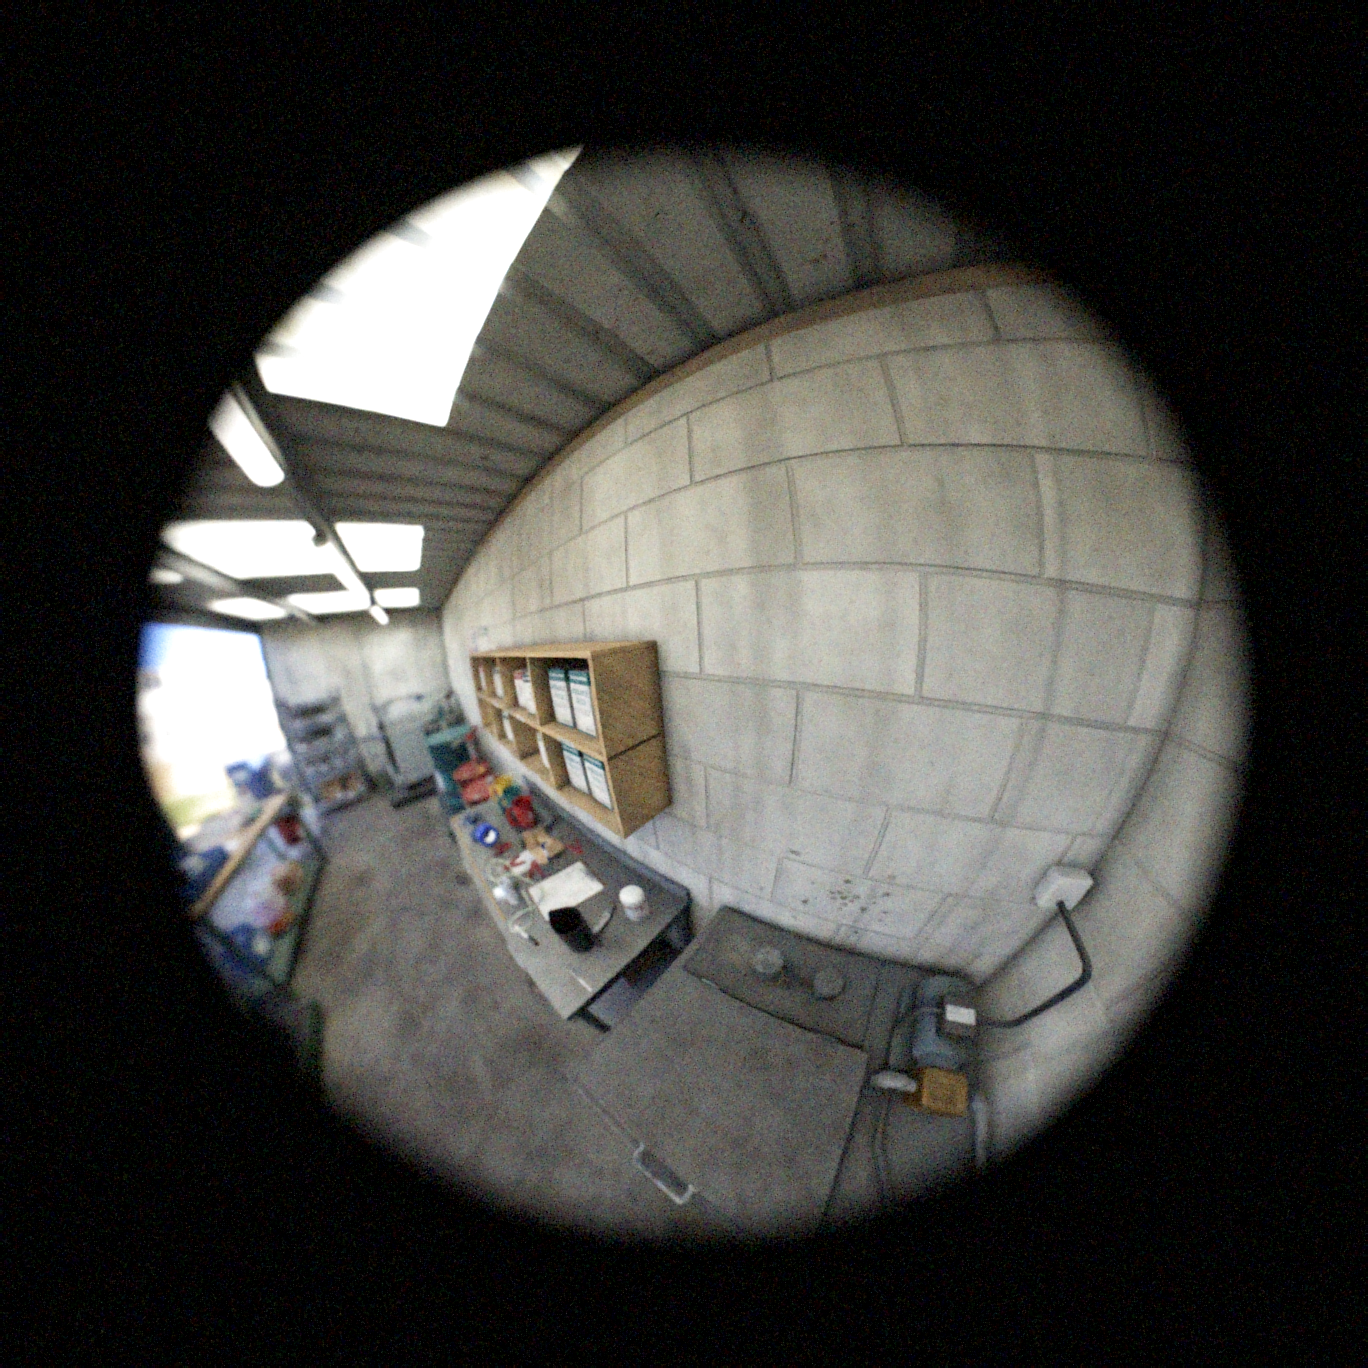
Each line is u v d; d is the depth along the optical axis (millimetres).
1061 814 229
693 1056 314
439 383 300
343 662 2148
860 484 351
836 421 325
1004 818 308
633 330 314
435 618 3393
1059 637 213
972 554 279
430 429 432
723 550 539
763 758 609
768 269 171
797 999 449
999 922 302
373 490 538
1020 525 211
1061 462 130
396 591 1954
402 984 632
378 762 2681
